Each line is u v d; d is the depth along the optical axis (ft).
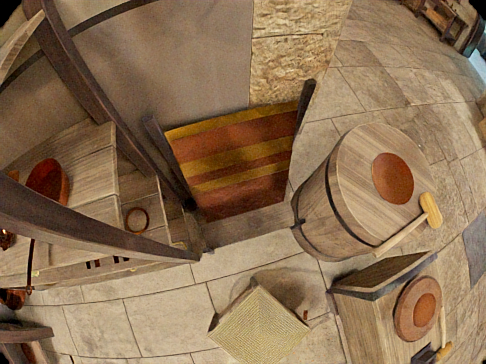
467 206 4.352
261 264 3.977
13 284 2.071
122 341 3.377
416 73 5.886
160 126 2.134
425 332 1.854
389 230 2.137
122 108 1.709
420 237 4.112
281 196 3.937
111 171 1.450
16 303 2.722
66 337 3.221
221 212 3.792
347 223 2.310
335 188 2.343
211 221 3.962
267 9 1.236
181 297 3.747
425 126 5.096
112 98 1.557
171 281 3.833
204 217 3.764
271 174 3.280
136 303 3.662
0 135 1.119
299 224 3.562
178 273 3.884
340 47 5.934
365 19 6.870
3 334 1.367
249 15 1.258
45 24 0.585
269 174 3.265
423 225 2.151
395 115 5.129
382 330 2.073
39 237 0.643
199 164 2.673
